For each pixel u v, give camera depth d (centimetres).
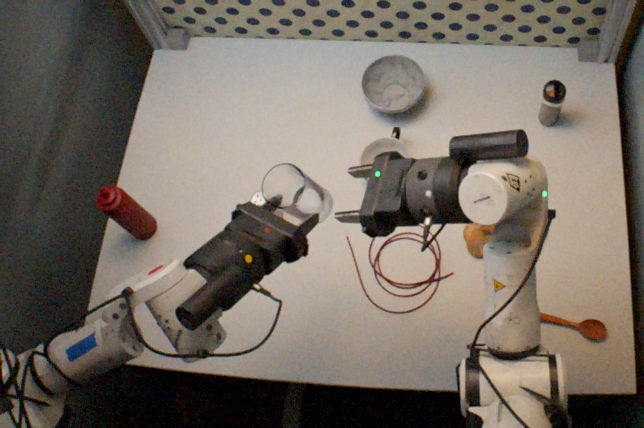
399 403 172.0
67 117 136.0
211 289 79.9
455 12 144.9
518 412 77.4
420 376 119.7
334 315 125.1
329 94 148.6
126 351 79.1
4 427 68.3
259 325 123.9
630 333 123.4
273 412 187.3
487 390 81.5
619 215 135.0
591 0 139.5
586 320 123.5
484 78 150.6
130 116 164.7
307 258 130.5
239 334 122.9
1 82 113.3
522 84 149.9
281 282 128.1
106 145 152.9
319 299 126.6
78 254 140.0
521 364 83.5
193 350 79.9
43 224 126.9
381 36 153.6
